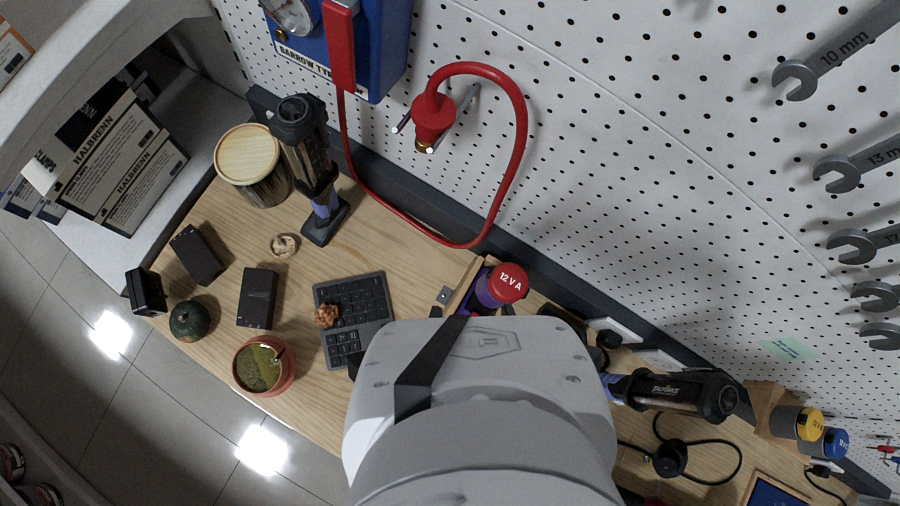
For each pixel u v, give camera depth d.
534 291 0.731
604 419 0.112
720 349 0.576
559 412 0.107
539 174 0.456
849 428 0.524
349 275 0.688
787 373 0.506
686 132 0.284
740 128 0.249
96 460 1.219
